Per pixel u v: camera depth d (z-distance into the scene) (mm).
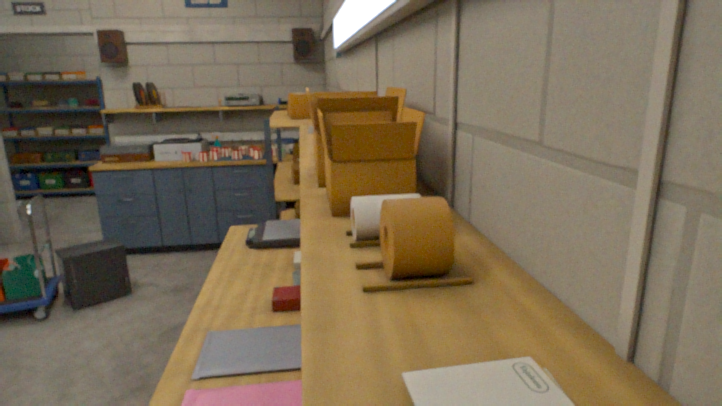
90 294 3610
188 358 1349
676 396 364
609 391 368
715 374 327
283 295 1625
